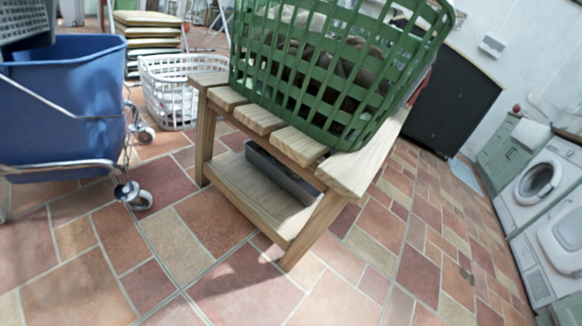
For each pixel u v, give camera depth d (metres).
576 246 0.479
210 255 0.470
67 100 0.244
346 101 0.305
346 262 0.575
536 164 1.002
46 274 0.258
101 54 0.262
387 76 0.234
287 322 0.397
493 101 1.265
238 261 0.483
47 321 0.204
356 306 0.468
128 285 0.335
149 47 1.024
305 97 0.304
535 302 0.550
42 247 0.288
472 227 0.971
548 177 0.993
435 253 0.709
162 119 0.743
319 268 0.536
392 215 0.819
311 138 0.335
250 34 0.302
